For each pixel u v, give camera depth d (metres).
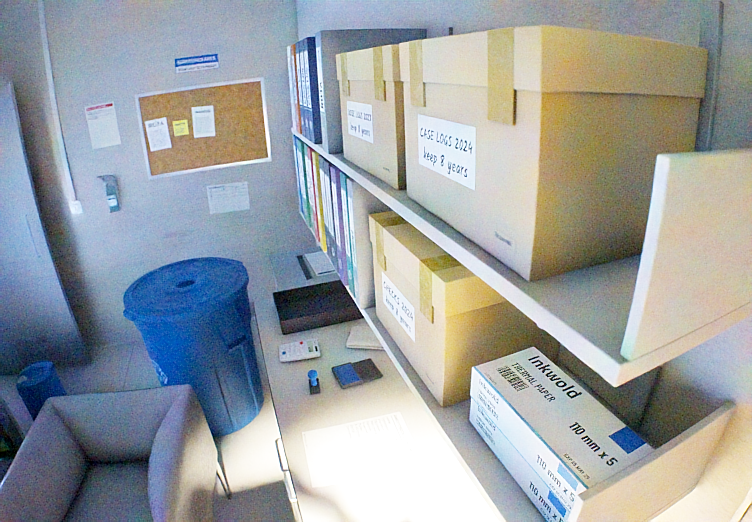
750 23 0.381
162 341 2.031
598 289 0.427
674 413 0.585
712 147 0.473
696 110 0.453
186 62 2.708
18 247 2.468
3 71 2.245
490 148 0.475
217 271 2.370
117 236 2.937
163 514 1.106
